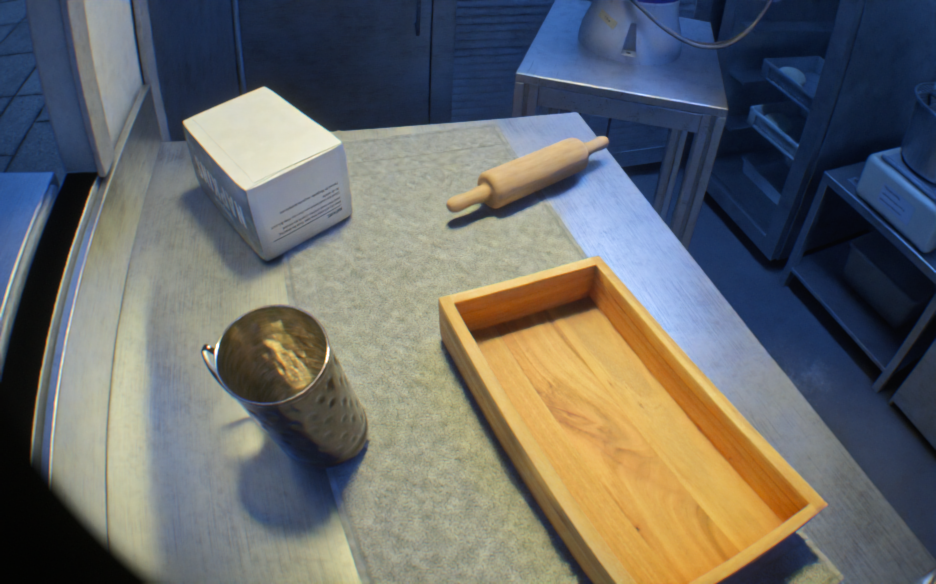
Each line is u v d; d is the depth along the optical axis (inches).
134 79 23.44
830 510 13.05
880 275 62.07
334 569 10.35
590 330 19.44
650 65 43.05
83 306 12.97
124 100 21.75
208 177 21.71
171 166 24.49
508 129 32.09
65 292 12.65
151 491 10.41
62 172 69.09
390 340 18.31
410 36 68.69
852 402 53.92
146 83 24.92
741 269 74.88
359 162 27.33
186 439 12.65
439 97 73.55
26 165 67.40
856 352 61.04
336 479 13.01
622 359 18.34
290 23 62.50
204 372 15.22
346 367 16.90
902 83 67.86
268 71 63.79
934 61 69.16
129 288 17.27
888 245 66.46
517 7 72.50
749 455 13.78
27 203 14.65
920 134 53.35
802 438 15.87
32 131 75.54
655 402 16.74
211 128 21.95
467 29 71.11
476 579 10.88
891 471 44.27
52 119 16.21
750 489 13.61
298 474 12.93
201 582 8.37
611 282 19.52
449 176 27.38
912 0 61.77
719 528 12.40
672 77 41.64
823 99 64.02
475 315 18.57
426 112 73.79
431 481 13.66
